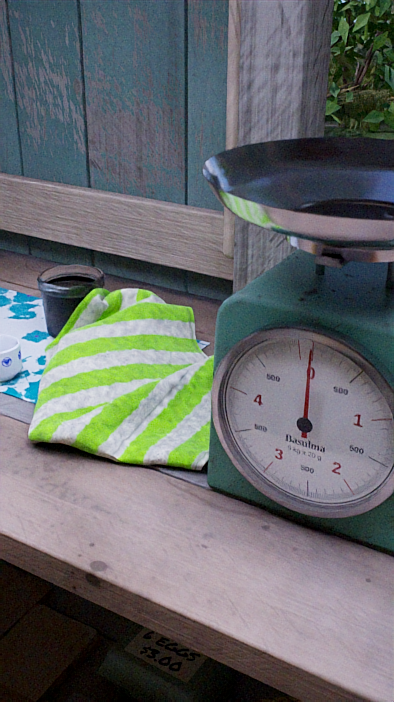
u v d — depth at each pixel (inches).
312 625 23.58
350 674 21.98
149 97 41.90
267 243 37.78
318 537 27.13
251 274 38.91
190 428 32.65
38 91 45.51
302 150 29.29
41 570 26.98
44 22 43.45
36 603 49.51
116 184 45.25
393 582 25.21
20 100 46.45
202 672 42.06
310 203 27.61
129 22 40.78
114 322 37.01
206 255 42.90
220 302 45.33
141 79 41.73
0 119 47.84
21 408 34.68
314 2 33.06
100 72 42.87
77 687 44.70
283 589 24.90
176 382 34.05
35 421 31.83
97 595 25.88
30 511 28.30
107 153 44.73
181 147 42.09
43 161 47.37
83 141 45.25
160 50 40.49
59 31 43.18
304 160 29.25
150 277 46.63
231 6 34.94
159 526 27.60
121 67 42.07
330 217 20.65
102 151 44.86
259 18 33.74
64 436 30.81
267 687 44.77
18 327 41.99
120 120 43.41
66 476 30.20
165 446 30.88
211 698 42.00
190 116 41.07
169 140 42.30
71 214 46.71
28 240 50.70
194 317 43.44
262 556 26.26
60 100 44.96
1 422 33.64
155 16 39.89
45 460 31.14
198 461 30.21
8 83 46.44
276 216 21.60
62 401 32.57
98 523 27.73
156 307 38.30
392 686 21.63
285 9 33.02
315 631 23.37
